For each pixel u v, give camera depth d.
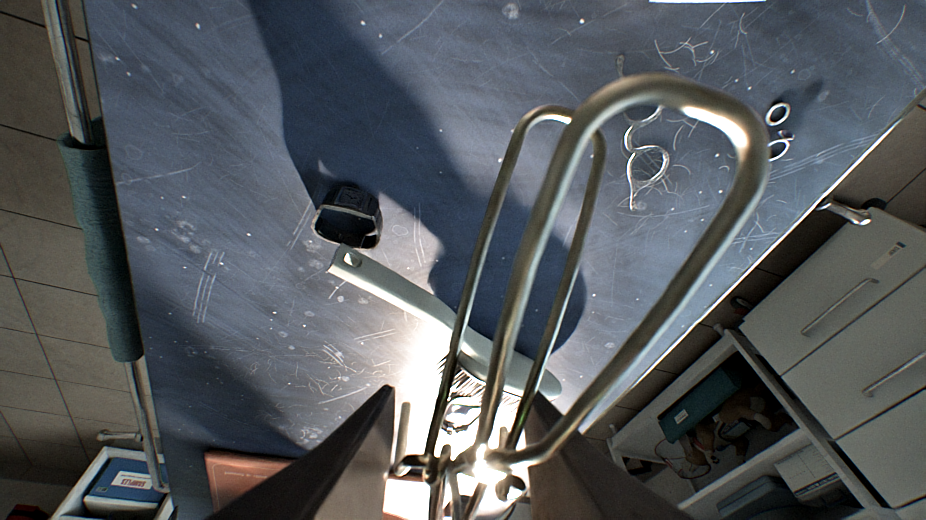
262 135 0.300
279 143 0.304
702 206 0.348
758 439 1.666
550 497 0.064
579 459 0.057
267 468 0.580
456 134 0.304
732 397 1.473
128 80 0.274
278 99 0.285
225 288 0.390
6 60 0.920
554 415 0.072
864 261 1.056
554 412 0.073
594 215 0.351
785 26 0.265
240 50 0.265
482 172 0.323
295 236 0.356
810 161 0.325
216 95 0.282
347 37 0.262
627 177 0.329
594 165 0.076
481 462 0.618
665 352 0.533
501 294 0.405
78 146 0.343
